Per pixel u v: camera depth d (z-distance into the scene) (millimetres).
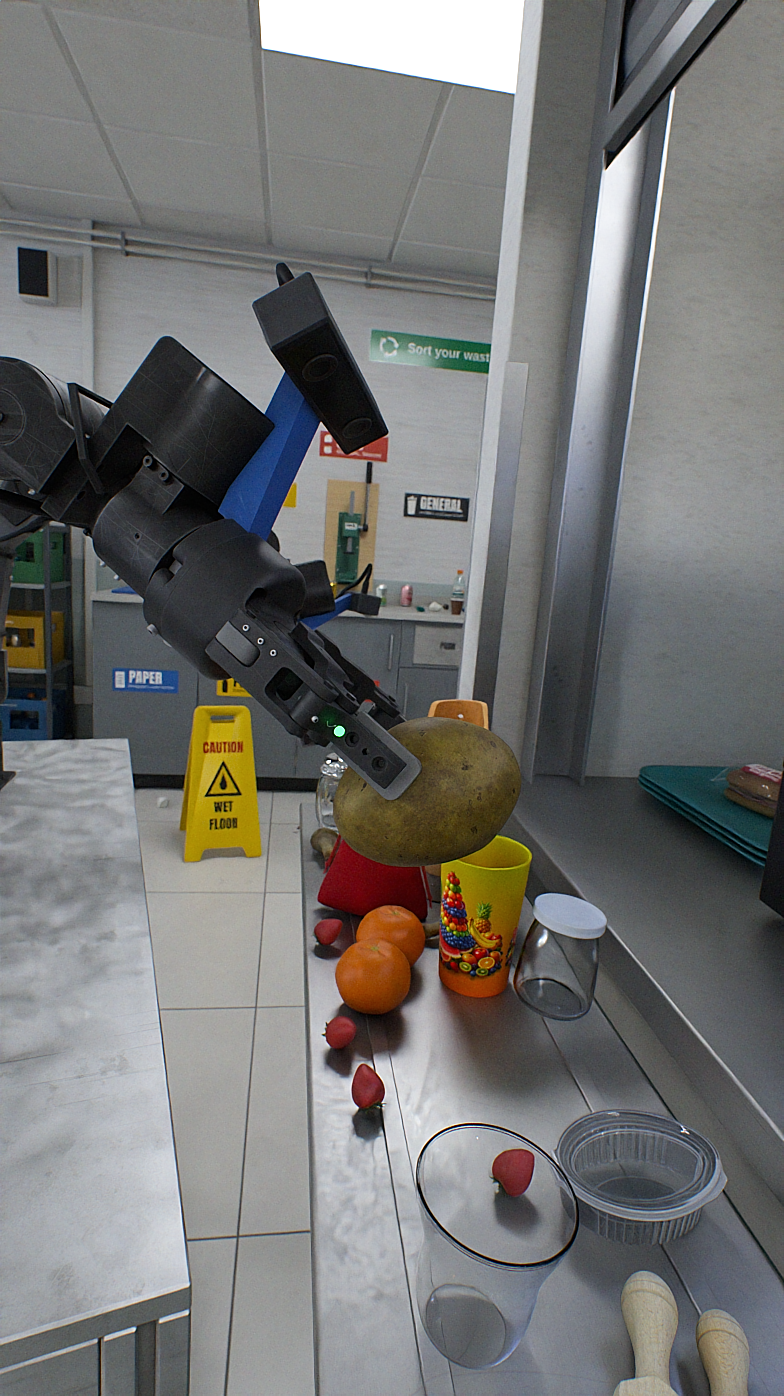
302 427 373
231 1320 1146
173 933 2252
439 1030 583
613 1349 354
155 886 2546
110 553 370
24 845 783
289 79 2299
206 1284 1197
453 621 3487
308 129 2566
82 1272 337
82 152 2838
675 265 1002
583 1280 387
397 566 4016
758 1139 446
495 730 1105
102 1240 353
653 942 639
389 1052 549
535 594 1070
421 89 2299
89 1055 477
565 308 993
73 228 3404
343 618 3434
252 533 370
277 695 338
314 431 387
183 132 2645
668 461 1058
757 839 856
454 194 2945
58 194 3209
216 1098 1598
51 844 791
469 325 3810
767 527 1101
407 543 3998
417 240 3416
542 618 1052
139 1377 344
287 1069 1703
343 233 3384
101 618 3277
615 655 1108
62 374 3586
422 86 2284
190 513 368
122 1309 325
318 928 687
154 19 2079
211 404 352
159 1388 341
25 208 3375
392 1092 508
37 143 2797
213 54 2209
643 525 1072
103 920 644
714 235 1001
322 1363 338
